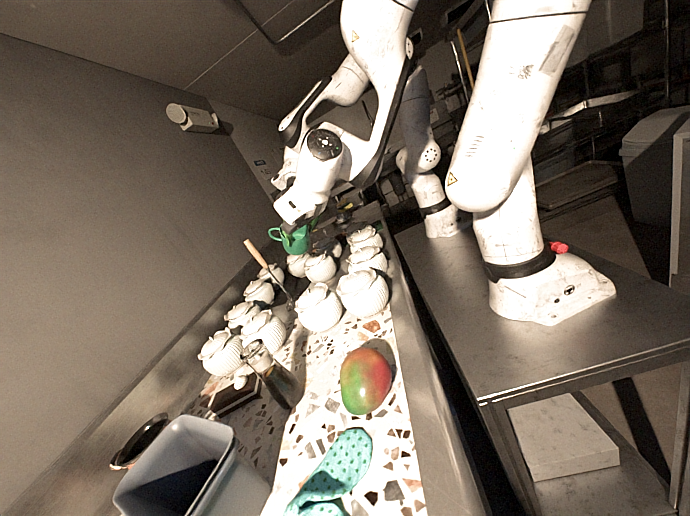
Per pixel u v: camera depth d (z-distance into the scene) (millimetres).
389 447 367
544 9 274
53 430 519
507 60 315
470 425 1126
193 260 1051
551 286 471
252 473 371
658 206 1470
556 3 268
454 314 621
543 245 469
